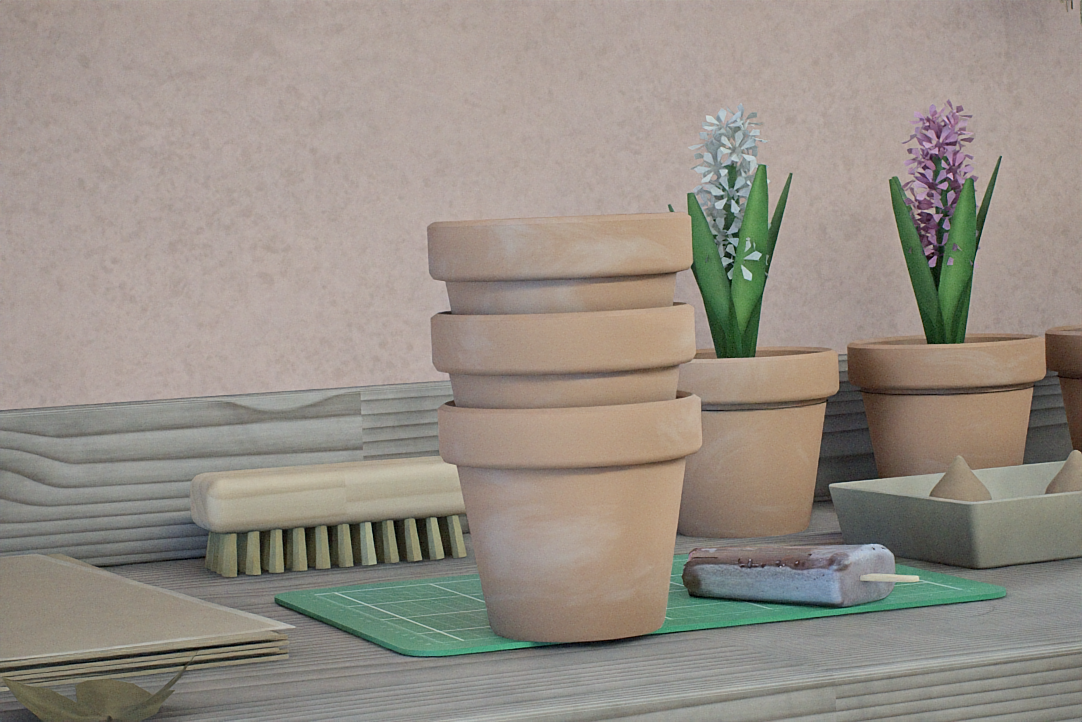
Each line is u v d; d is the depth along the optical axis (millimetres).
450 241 1187
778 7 1725
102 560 1541
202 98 1577
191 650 1186
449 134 1639
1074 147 1817
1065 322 1820
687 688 1091
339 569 1492
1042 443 1790
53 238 1545
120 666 1168
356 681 1137
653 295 1192
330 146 1609
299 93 1600
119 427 1542
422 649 1192
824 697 1111
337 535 1509
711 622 1236
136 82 1561
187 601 1306
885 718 1123
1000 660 1144
